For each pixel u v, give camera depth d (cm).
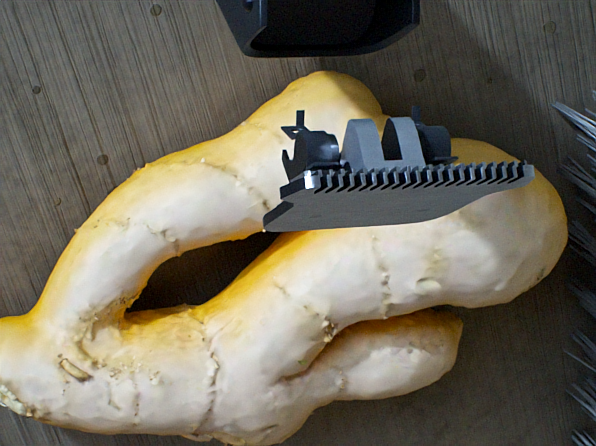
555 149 46.6
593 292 49.5
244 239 44.6
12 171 41.4
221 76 42.1
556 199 43.5
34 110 40.9
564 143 46.6
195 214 40.9
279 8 28.4
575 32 45.1
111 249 41.0
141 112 41.9
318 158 25.7
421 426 49.6
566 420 51.5
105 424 42.3
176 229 41.0
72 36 40.3
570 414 51.4
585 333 50.1
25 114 40.8
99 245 41.0
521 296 48.6
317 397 44.3
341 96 41.1
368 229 42.0
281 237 43.2
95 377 41.6
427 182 24.7
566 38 45.1
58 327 41.7
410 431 49.6
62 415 41.9
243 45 27.8
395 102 44.2
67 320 41.5
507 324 48.9
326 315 42.4
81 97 41.1
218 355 42.5
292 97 41.4
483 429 50.5
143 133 42.2
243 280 43.0
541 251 42.8
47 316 41.8
